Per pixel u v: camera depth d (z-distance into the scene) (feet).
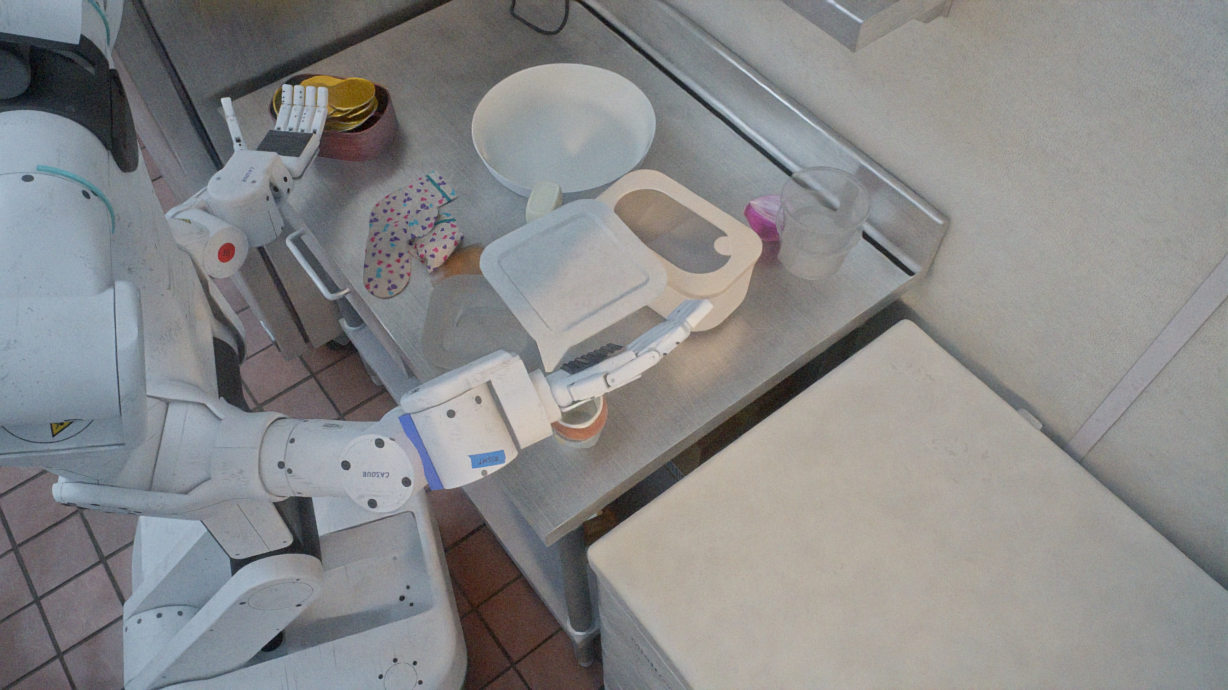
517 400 2.785
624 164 5.018
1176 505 4.156
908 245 4.587
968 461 4.129
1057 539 3.920
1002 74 3.711
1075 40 3.374
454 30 5.703
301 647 5.852
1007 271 4.252
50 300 2.169
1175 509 4.173
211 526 4.211
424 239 4.746
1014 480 4.074
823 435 4.214
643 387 4.258
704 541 3.944
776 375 4.313
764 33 4.773
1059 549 3.895
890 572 3.854
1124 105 3.351
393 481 2.823
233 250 4.292
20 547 7.023
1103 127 3.466
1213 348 3.577
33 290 2.165
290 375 7.835
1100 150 3.528
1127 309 3.812
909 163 4.405
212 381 3.497
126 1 4.706
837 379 4.378
